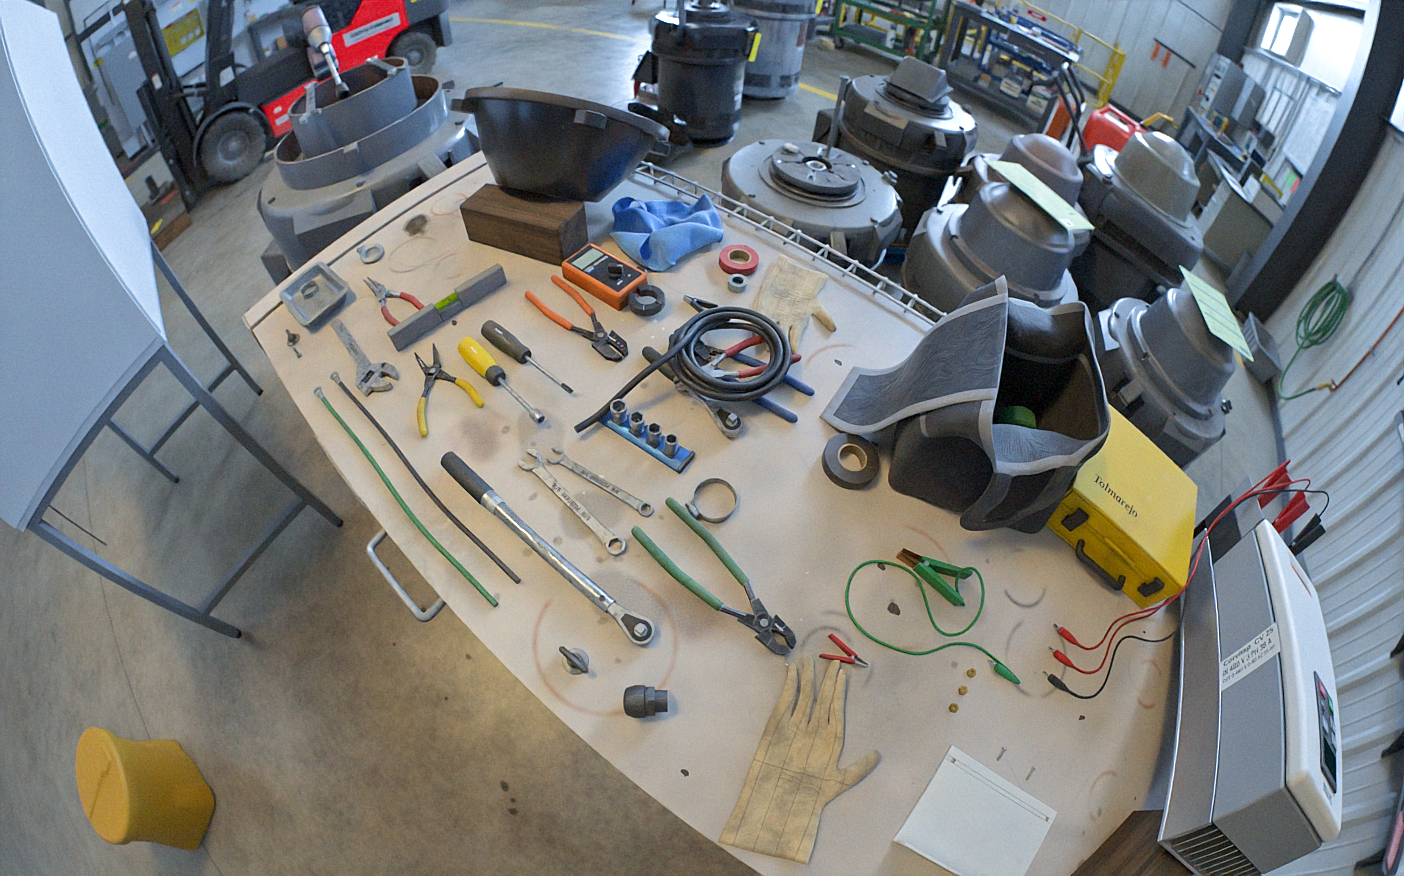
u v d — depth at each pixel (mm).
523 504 658
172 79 1812
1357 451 969
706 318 778
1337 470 1116
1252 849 176
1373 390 880
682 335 759
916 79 1533
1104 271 1694
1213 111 2974
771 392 764
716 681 554
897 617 594
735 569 612
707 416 738
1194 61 3533
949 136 1536
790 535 649
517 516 632
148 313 613
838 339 826
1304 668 225
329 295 859
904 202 1840
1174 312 941
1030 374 670
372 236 961
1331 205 1233
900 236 1987
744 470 695
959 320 604
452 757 1112
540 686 542
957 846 436
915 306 1370
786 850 449
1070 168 1337
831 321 829
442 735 1140
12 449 372
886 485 690
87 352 504
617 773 1128
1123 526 551
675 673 558
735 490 680
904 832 452
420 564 607
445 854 969
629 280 828
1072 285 1231
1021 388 721
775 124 2838
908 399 609
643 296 843
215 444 1547
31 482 433
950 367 571
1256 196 2028
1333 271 1318
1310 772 138
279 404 1655
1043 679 543
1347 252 1127
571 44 3741
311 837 919
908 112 1561
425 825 1004
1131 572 570
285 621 1244
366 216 1044
